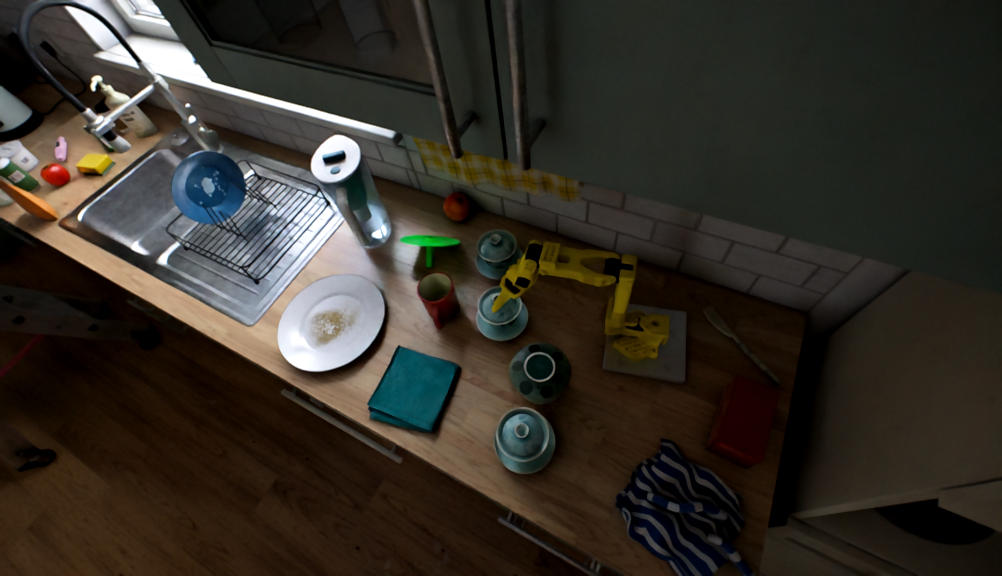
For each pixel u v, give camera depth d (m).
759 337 0.888
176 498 1.753
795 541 0.854
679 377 0.846
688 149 0.344
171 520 1.710
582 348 0.922
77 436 1.954
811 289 0.843
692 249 0.909
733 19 0.260
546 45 0.331
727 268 0.905
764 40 0.261
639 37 0.294
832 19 0.238
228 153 1.439
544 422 0.774
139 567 1.633
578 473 0.792
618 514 0.750
